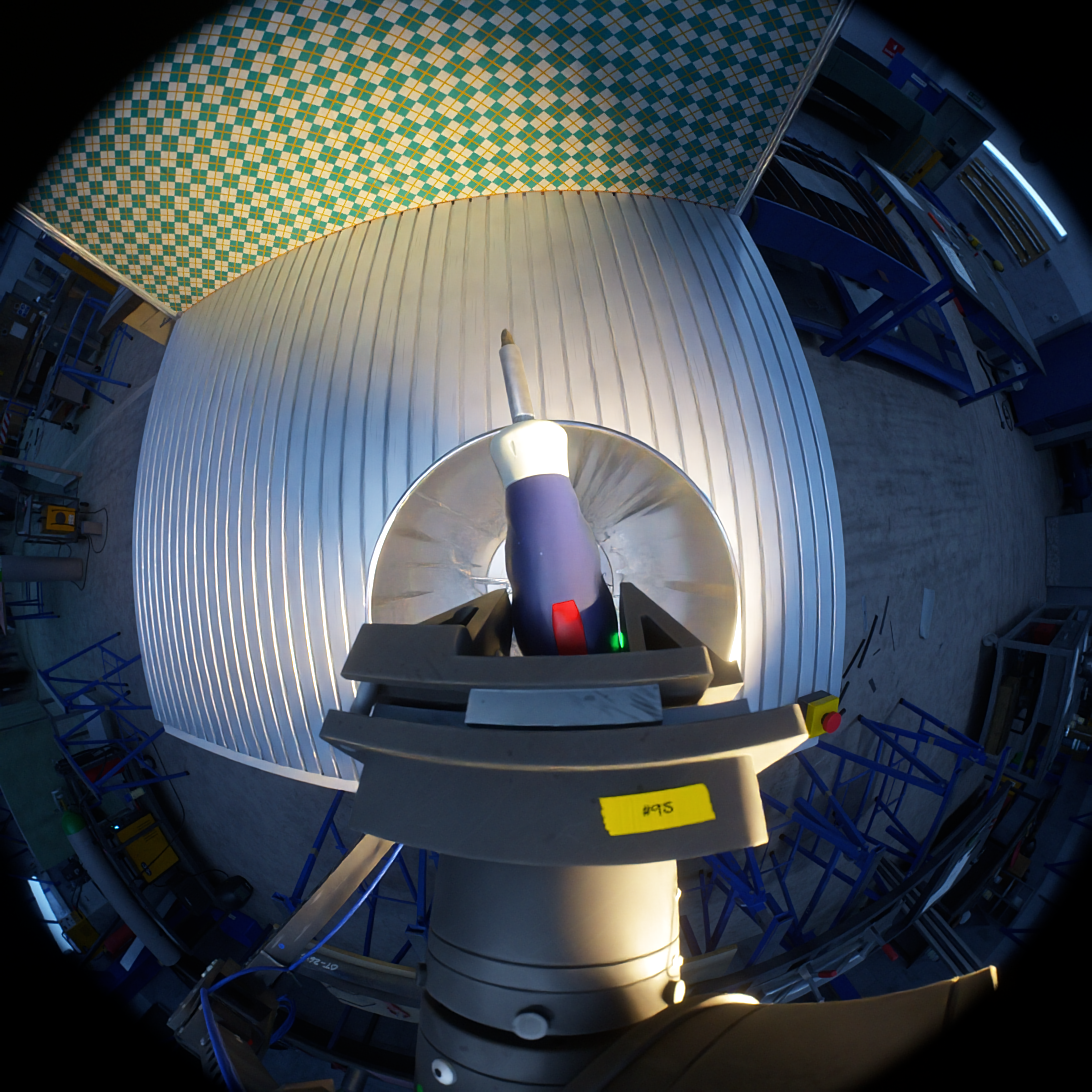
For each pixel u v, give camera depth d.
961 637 1.259
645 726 0.061
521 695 0.067
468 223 0.556
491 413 0.522
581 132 0.377
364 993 0.362
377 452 0.520
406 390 0.525
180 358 0.539
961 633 1.260
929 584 1.279
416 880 1.226
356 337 0.541
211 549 0.515
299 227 0.487
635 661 0.067
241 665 0.505
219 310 0.544
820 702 0.454
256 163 0.255
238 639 0.508
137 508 0.521
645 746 0.053
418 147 0.375
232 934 0.972
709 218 0.545
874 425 1.318
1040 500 1.299
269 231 0.455
